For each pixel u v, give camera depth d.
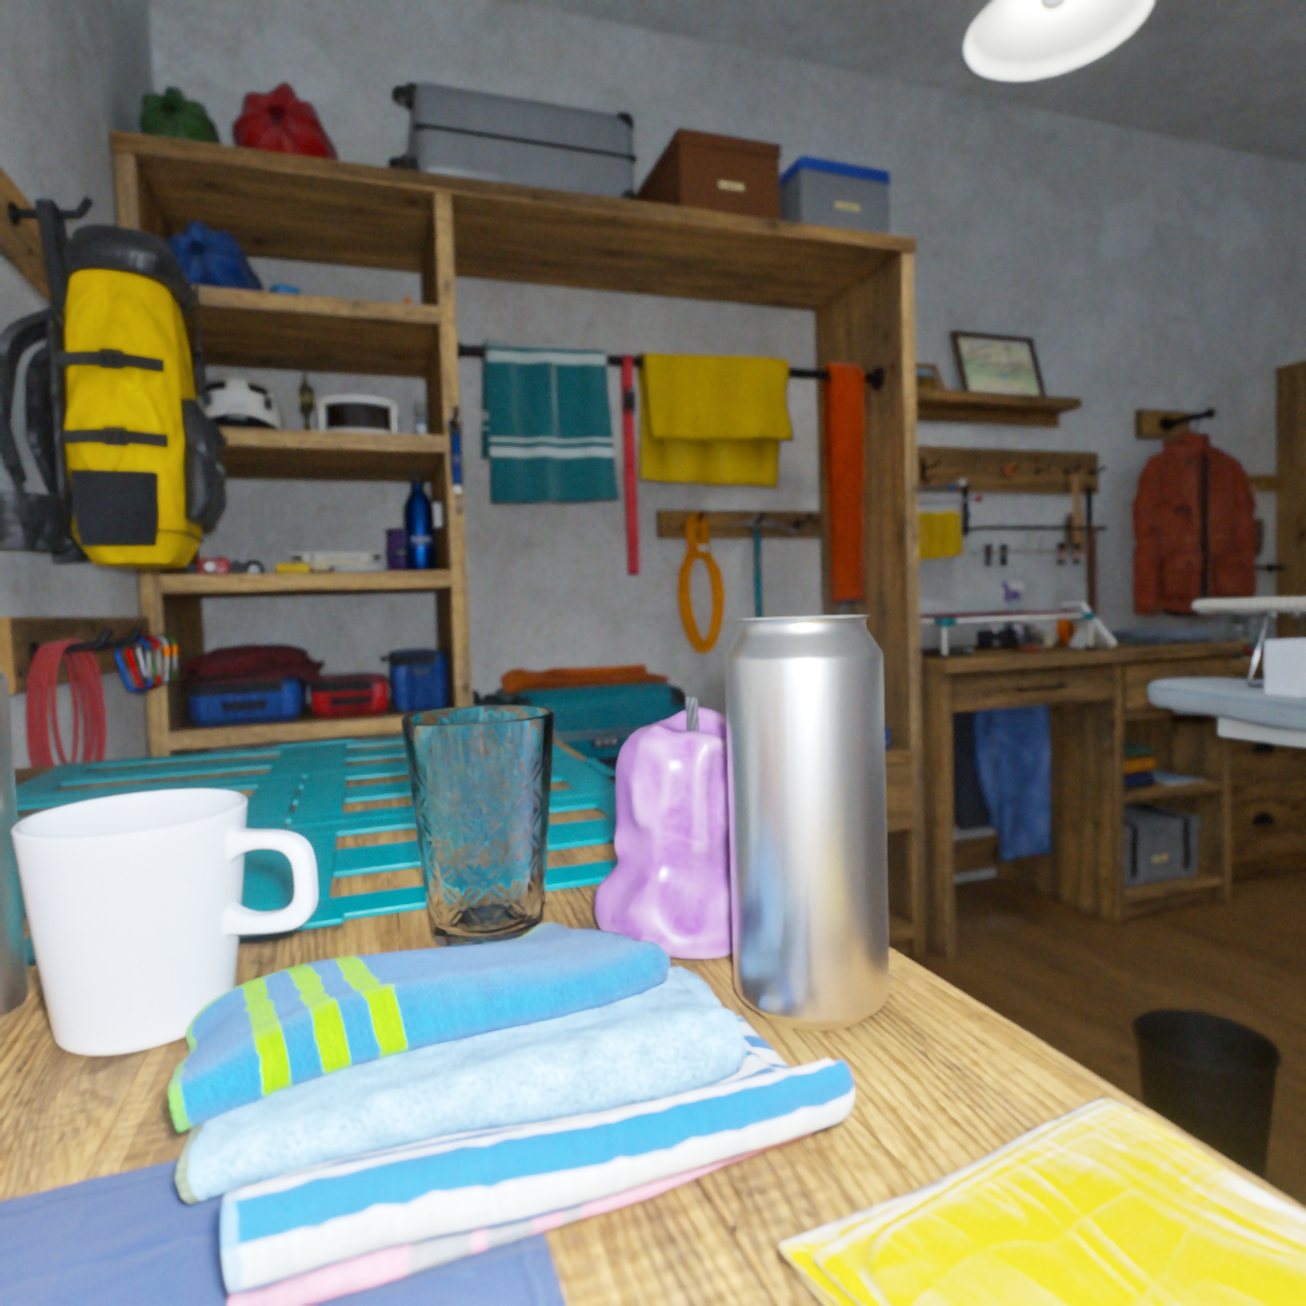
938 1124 0.277
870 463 2.555
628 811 0.433
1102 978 2.287
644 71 2.606
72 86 1.508
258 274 2.272
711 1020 0.283
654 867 0.420
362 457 2.010
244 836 0.360
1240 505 3.269
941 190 2.975
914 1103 0.289
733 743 0.348
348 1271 0.209
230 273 1.903
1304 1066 1.836
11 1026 0.366
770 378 2.357
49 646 1.129
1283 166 3.525
